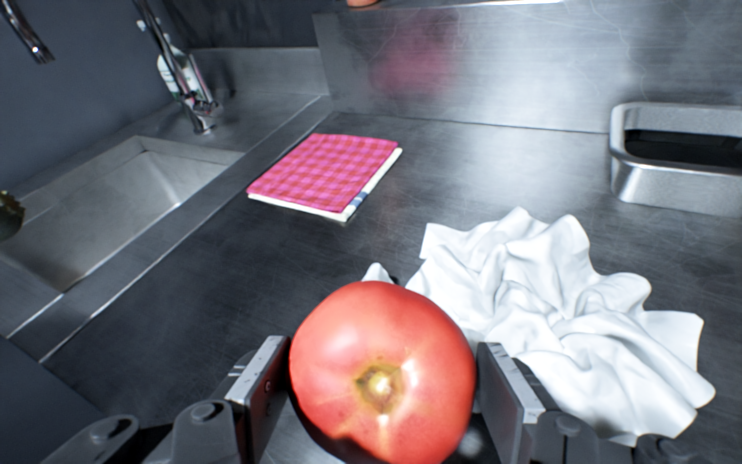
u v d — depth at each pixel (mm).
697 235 365
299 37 754
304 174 550
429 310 110
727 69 415
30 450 827
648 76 453
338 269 404
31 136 700
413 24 539
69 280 749
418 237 423
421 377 96
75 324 401
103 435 70
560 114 533
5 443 780
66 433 890
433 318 108
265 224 485
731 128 416
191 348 354
